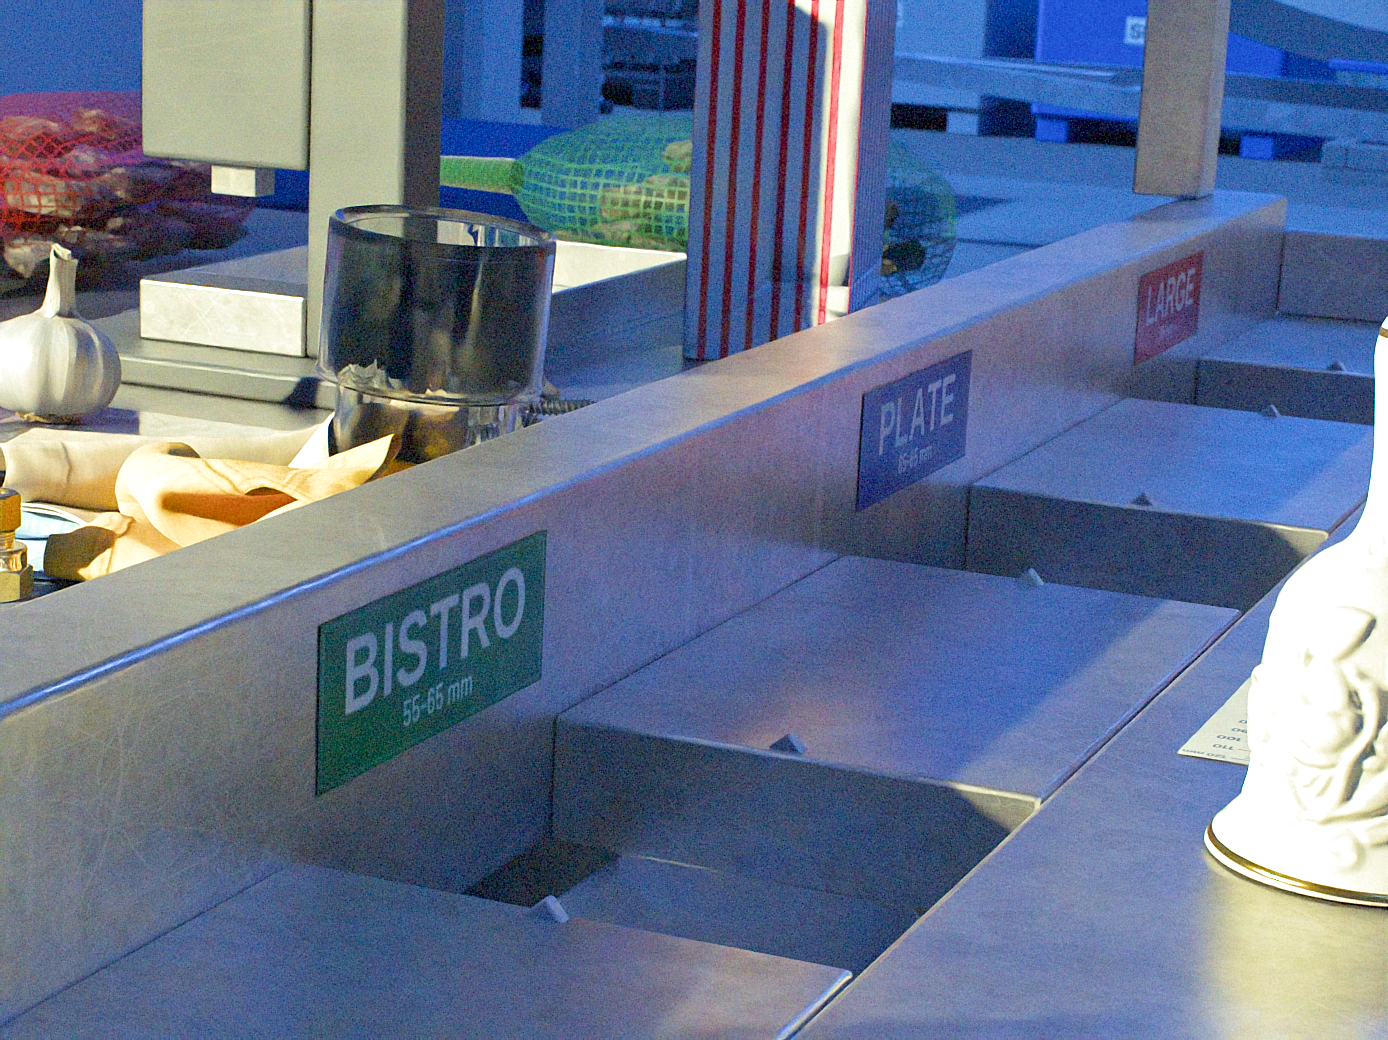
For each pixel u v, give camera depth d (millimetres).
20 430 1248
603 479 898
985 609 1037
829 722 892
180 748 694
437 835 825
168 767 690
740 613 1019
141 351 1384
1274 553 1201
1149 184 1720
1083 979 695
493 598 837
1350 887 754
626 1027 654
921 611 1030
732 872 873
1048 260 1419
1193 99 1701
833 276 1493
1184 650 995
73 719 651
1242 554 1206
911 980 690
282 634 731
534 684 871
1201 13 1690
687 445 956
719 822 871
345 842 776
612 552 911
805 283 1497
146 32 1384
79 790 657
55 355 1243
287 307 1382
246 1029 643
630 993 674
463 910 721
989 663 967
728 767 867
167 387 1370
